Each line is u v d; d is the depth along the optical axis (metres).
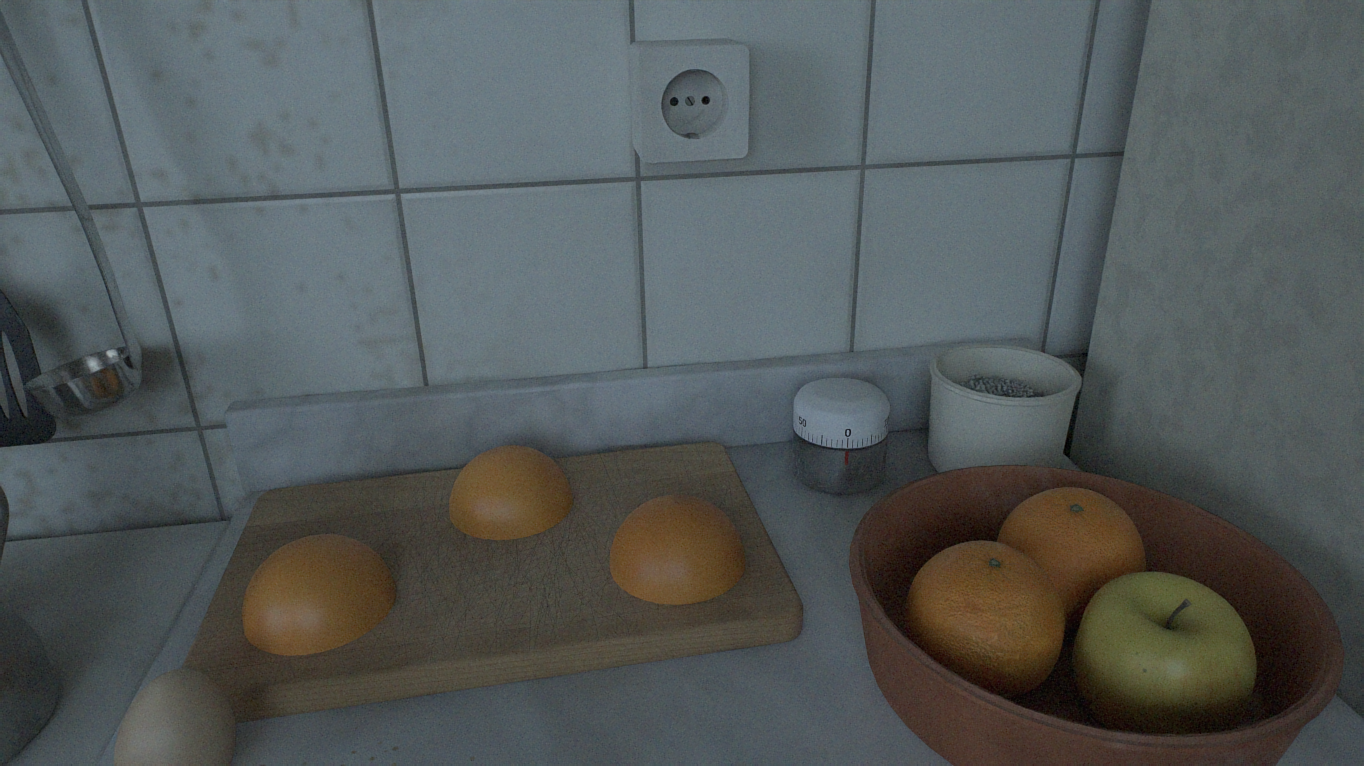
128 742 0.351
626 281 0.604
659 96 0.516
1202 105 0.501
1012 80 0.589
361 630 0.439
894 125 0.589
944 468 0.592
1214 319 0.505
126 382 0.519
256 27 0.510
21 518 0.607
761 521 0.526
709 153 0.534
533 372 0.621
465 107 0.544
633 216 0.587
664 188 0.583
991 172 0.613
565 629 0.441
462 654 0.426
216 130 0.528
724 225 0.599
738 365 0.627
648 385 0.612
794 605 0.454
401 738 0.403
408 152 0.550
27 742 0.426
